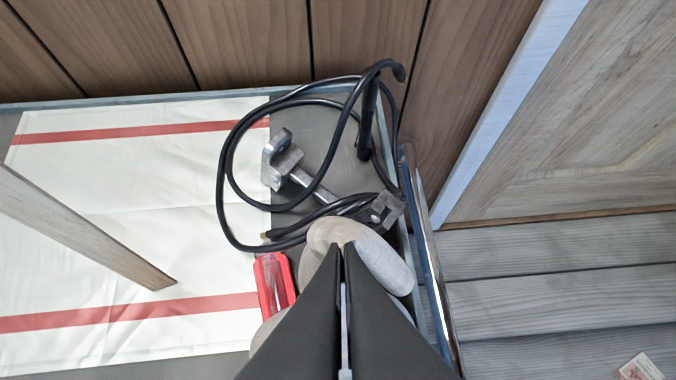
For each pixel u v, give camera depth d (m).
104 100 0.485
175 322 0.364
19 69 0.466
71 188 0.434
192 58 0.474
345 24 0.450
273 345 0.083
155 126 0.477
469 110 0.620
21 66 0.462
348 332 0.113
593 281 0.998
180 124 0.478
